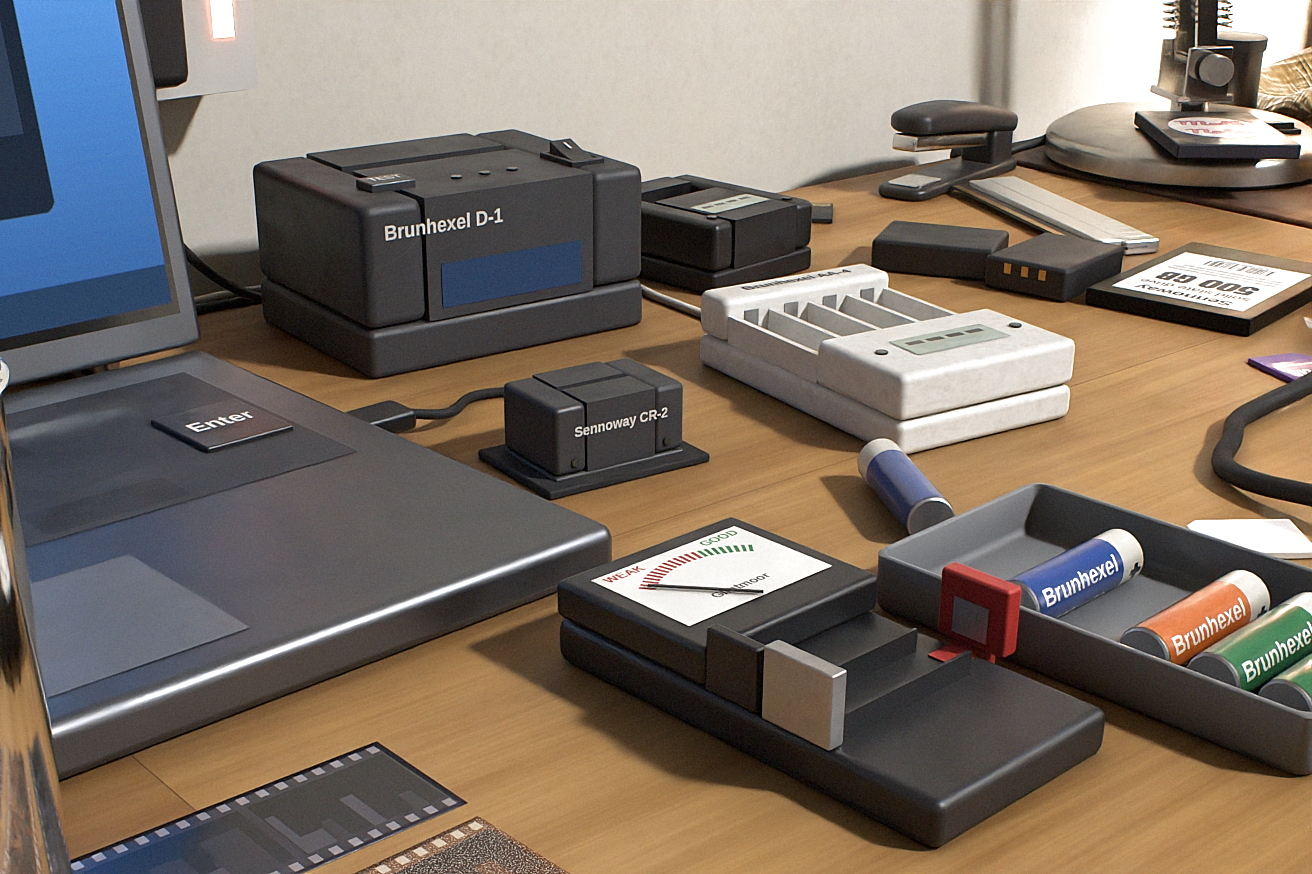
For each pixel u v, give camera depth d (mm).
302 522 497
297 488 519
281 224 680
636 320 713
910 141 903
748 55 908
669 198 781
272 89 745
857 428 599
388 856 377
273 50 740
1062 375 613
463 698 439
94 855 376
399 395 638
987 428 602
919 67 991
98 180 601
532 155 705
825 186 939
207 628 438
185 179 733
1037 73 1058
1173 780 407
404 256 642
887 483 538
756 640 426
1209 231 860
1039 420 615
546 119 840
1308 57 1135
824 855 379
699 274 753
